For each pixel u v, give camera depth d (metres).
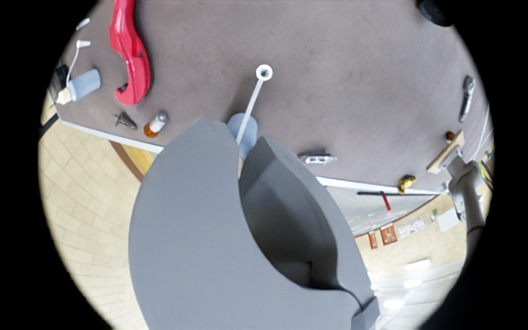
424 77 0.054
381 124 0.115
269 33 0.068
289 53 0.079
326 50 0.073
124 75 0.072
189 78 0.093
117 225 1.089
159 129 0.124
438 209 3.397
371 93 0.092
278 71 0.091
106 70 0.055
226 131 0.055
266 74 0.088
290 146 0.153
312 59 0.080
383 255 7.030
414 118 0.096
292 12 0.054
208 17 0.054
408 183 0.191
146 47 0.059
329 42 0.067
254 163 0.078
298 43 0.072
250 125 0.111
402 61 0.056
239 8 0.052
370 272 7.338
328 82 0.093
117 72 0.065
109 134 0.136
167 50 0.068
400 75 0.067
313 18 0.055
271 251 0.058
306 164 0.177
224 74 0.093
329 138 0.140
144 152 1.380
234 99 0.111
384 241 7.799
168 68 0.081
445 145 0.109
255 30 0.066
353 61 0.074
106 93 0.078
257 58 0.083
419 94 0.071
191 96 0.107
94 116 0.098
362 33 0.054
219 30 0.064
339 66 0.081
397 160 0.161
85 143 0.550
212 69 0.089
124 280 0.725
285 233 0.054
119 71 0.065
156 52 0.067
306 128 0.132
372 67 0.073
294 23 0.060
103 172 0.916
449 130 0.081
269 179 0.063
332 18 0.052
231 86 0.102
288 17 0.057
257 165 0.074
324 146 0.150
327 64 0.081
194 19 0.053
